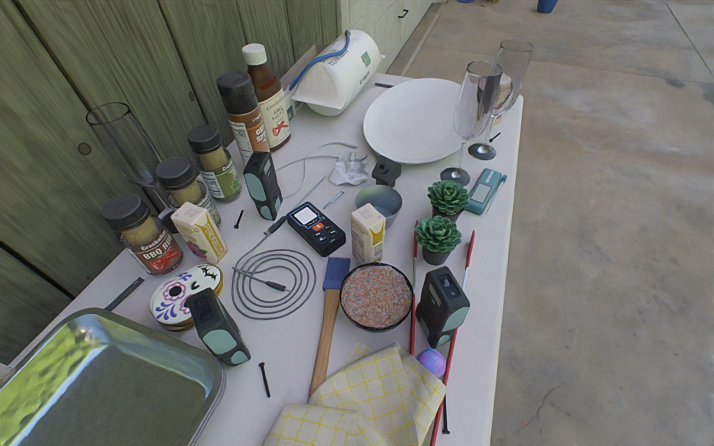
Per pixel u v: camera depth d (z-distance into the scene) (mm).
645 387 1093
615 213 1584
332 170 686
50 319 530
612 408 1056
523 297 1309
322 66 719
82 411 391
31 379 380
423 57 2693
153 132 618
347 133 769
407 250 553
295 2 938
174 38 614
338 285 500
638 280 1350
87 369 422
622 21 3121
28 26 415
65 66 463
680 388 1090
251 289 507
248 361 441
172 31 605
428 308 417
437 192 552
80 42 472
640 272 1374
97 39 491
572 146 1918
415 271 502
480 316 476
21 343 499
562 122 2075
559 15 3242
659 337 1199
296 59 1019
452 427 389
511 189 644
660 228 1521
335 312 474
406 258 543
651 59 2611
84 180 525
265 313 481
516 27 3066
